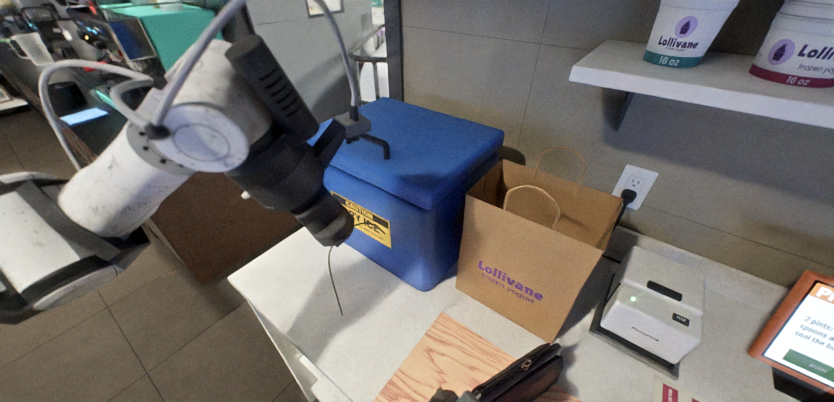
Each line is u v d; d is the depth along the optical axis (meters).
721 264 0.740
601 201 0.612
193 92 0.231
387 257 0.785
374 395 0.592
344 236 0.401
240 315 1.718
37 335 1.630
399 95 1.083
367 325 0.705
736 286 0.736
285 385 1.437
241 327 1.663
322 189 0.377
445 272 0.807
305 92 1.883
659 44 0.489
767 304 0.715
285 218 2.197
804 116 0.379
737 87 0.415
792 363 0.552
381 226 0.723
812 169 0.576
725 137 0.627
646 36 0.622
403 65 1.022
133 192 0.297
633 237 0.826
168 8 1.393
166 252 2.088
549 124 0.830
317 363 0.640
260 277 0.812
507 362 0.638
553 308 0.609
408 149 0.691
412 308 0.739
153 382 1.448
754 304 0.732
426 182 0.590
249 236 2.015
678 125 0.664
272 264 0.846
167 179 0.297
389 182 0.617
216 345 1.586
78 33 1.509
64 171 2.885
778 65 0.423
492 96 0.888
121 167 0.281
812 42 0.390
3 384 1.443
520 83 0.821
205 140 0.241
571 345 0.668
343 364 0.638
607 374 0.621
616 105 0.714
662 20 0.476
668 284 0.640
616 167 0.782
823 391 0.591
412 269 0.739
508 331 0.693
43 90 0.306
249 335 1.627
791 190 0.608
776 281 0.699
